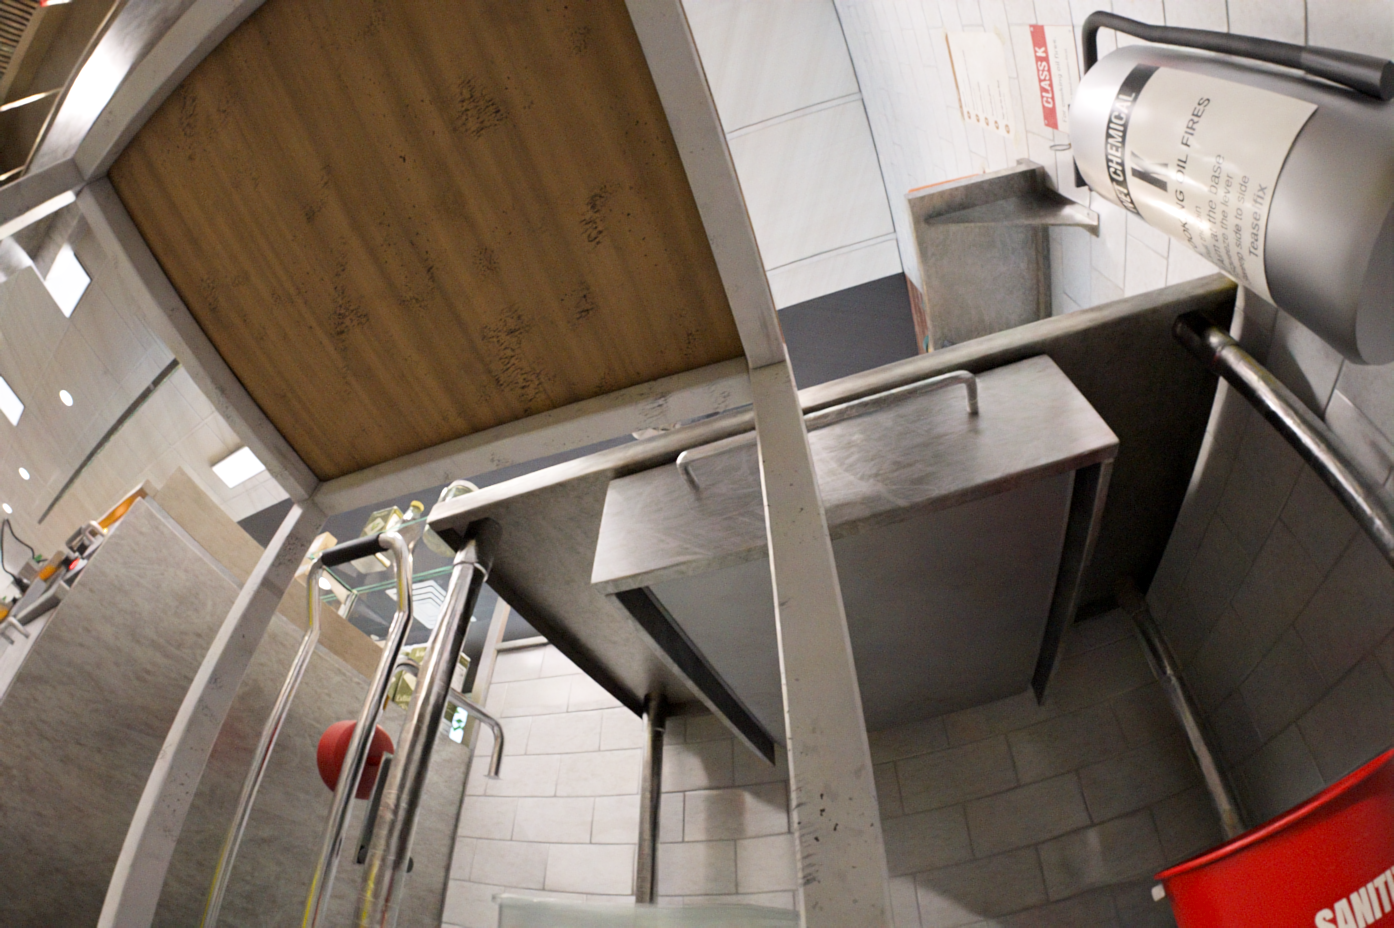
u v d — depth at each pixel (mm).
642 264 312
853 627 593
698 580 528
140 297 271
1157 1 371
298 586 886
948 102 1112
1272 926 152
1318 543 387
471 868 924
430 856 903
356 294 315
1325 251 188
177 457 3038
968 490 418
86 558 563
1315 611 395
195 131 225
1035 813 686
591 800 983
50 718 352
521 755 1116
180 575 632
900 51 1255
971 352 516
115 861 351
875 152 2004
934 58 1066
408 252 299
